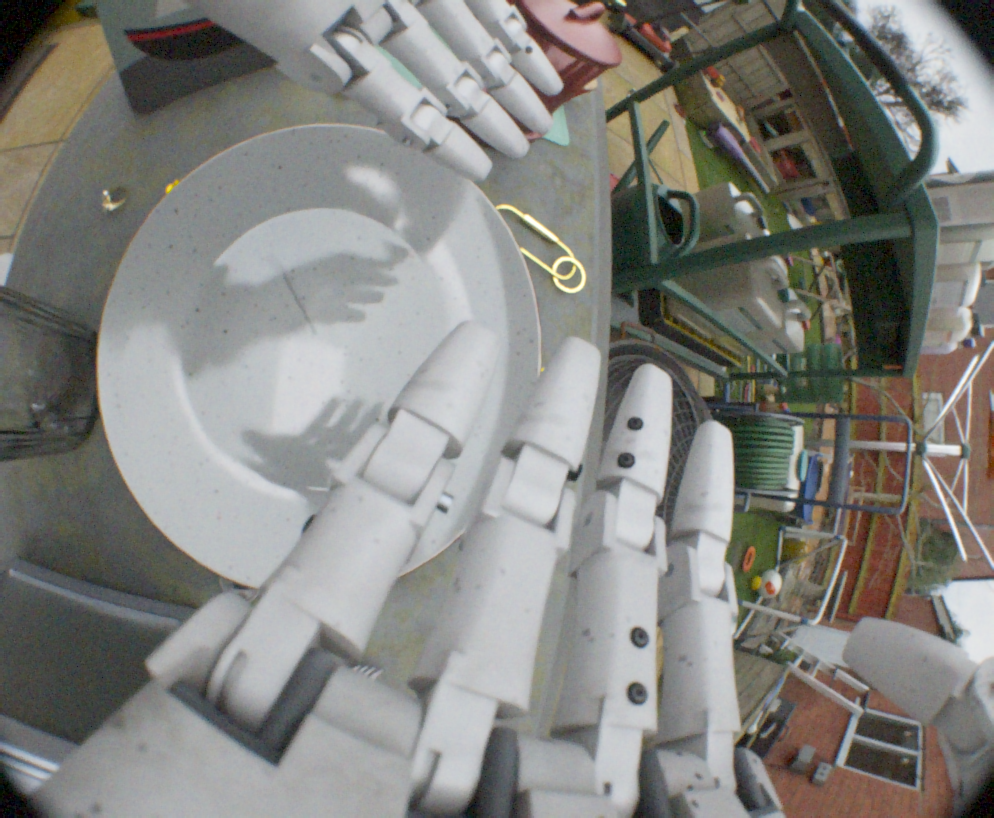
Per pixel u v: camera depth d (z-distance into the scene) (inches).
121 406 4.44
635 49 52.29
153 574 5.31
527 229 10.25
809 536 78.37
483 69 3.25
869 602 98.37
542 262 10.53
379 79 2.33
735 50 12.56
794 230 12.68
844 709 48.45
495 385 8.99
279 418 6.88
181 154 4.90
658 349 26.45
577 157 11.31
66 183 2.70
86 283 4.00
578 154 11.30
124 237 4.49
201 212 5.16
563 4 4.63
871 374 26.57
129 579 4.87
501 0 2.46
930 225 5.45
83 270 3.86
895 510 22.72
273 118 6.12
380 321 7.93
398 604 8.62
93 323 4.32
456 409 2.32
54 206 2.64
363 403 7.82
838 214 83.87
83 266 3.84
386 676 8.37
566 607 12.27
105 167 3.48
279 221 6.48
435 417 2.24
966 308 9.03
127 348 4.52
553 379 2.80
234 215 5.77
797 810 23.86
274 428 6.83
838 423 29.16
